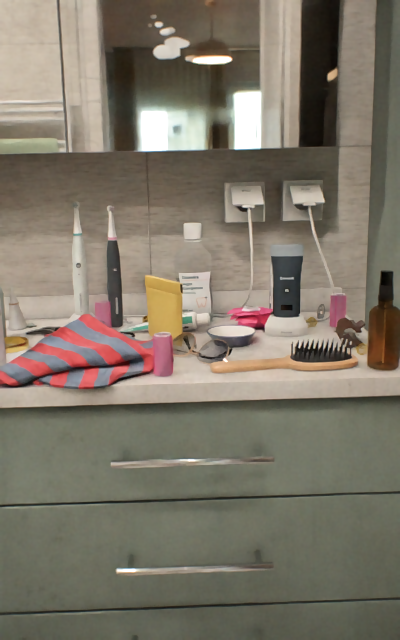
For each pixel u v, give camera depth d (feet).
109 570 3.385
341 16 4.267
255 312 4.148
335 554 3.406
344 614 3.488
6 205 4.466
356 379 3.154
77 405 3.182
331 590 3.453
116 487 3.282
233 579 3.419
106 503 3.305
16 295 4.606
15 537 3.326
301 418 3.231
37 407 3.176
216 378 3.188
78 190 4.459
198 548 3.373
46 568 3.371
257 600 3.452
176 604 3.442
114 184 4.458
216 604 3.451
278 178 4.484
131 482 3.279
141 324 4.165
